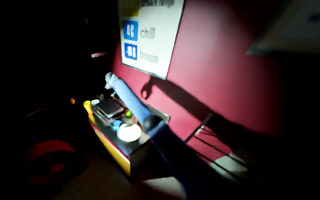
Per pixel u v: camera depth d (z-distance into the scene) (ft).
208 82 2.111
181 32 1.976
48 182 4.506
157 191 5.062
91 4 3.093
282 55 1.344
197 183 0.794
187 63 2.187
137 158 3.486
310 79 1.327
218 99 2.151
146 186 5.211
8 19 10.396
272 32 1.316
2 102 8.443
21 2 7.072
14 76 12.904
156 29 2.217
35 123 4.673
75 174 5.527
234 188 0.648
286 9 1.181
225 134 2.438
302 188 1.596
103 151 6.516
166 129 1.349
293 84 1.433
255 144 1.968
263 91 1.660
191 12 1.739
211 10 1.580
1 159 4.203
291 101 1.523
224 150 2.674
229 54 1.698
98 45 3.883
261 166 1.804
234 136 2.325
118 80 2.096
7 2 9.802
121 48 3.146
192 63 2.125
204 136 2.860
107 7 2.778
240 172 2.116
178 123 3.256
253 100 1.796
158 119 1.641
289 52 1.309
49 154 4.131
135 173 4.726
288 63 1.373
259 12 1.320
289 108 1.571
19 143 7.026
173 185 5.216
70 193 5.078
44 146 3.816
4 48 11.147
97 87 5.254
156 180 5.380
